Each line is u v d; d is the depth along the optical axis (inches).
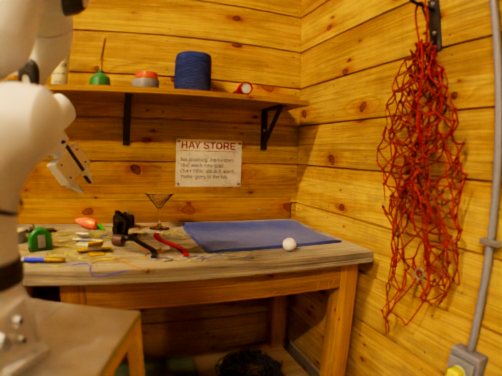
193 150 61.86
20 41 16.97
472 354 30.28
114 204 57.14
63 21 26.28
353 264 44.60
